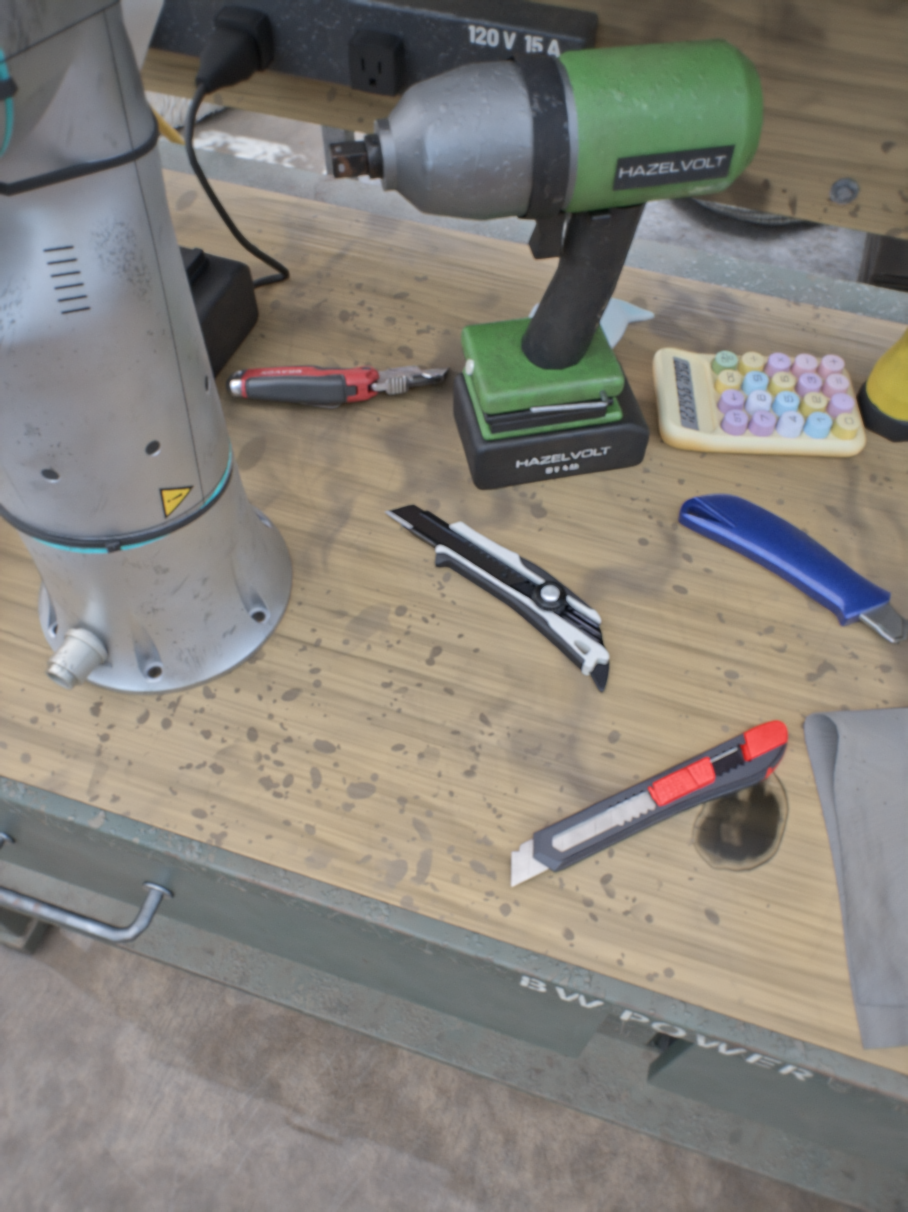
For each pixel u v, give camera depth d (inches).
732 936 19.94
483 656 23.56
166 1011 51.45
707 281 31.60
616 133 18.58
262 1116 48.77
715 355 28.65
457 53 27.03
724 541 25.21
